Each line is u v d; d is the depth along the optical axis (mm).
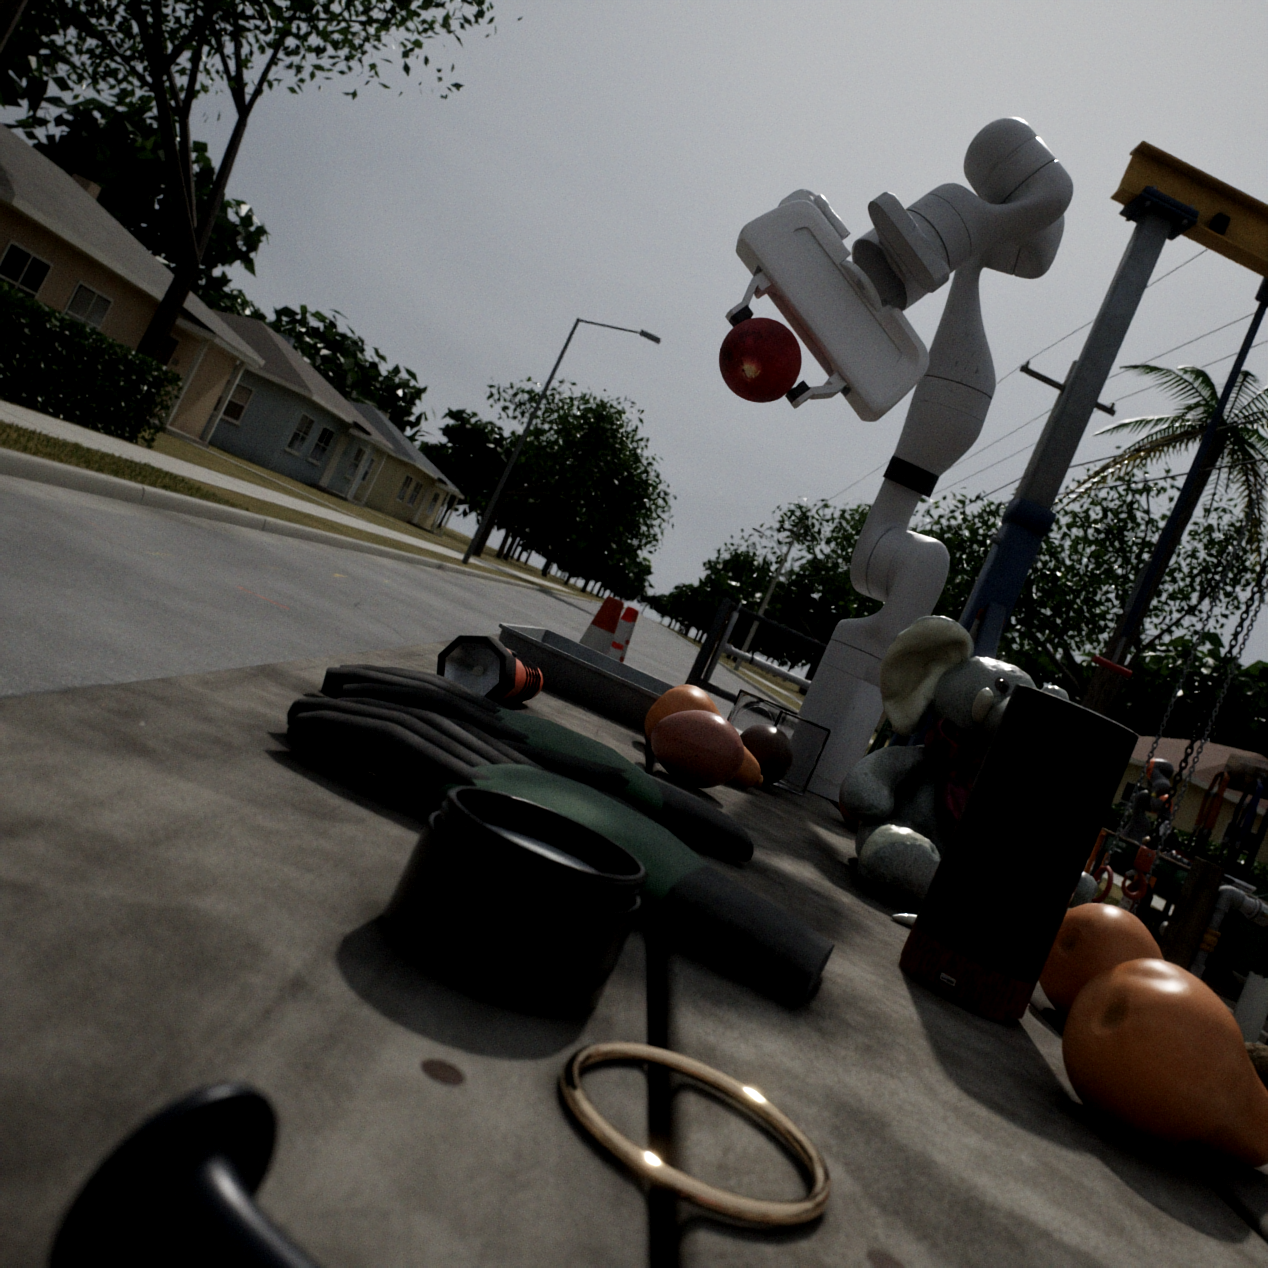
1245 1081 415
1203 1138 421
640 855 417
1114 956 576
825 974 468
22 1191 151
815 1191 248
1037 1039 526
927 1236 264
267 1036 218
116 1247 131
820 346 942
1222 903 4113
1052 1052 513
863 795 797
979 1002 519
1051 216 993
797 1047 358
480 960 281
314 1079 211
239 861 301
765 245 938
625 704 1089
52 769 306
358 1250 169
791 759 1072
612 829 425
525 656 1087
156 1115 133
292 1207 172
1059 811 526
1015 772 536
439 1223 184
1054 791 527
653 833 447
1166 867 7399
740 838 622
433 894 287
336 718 431
